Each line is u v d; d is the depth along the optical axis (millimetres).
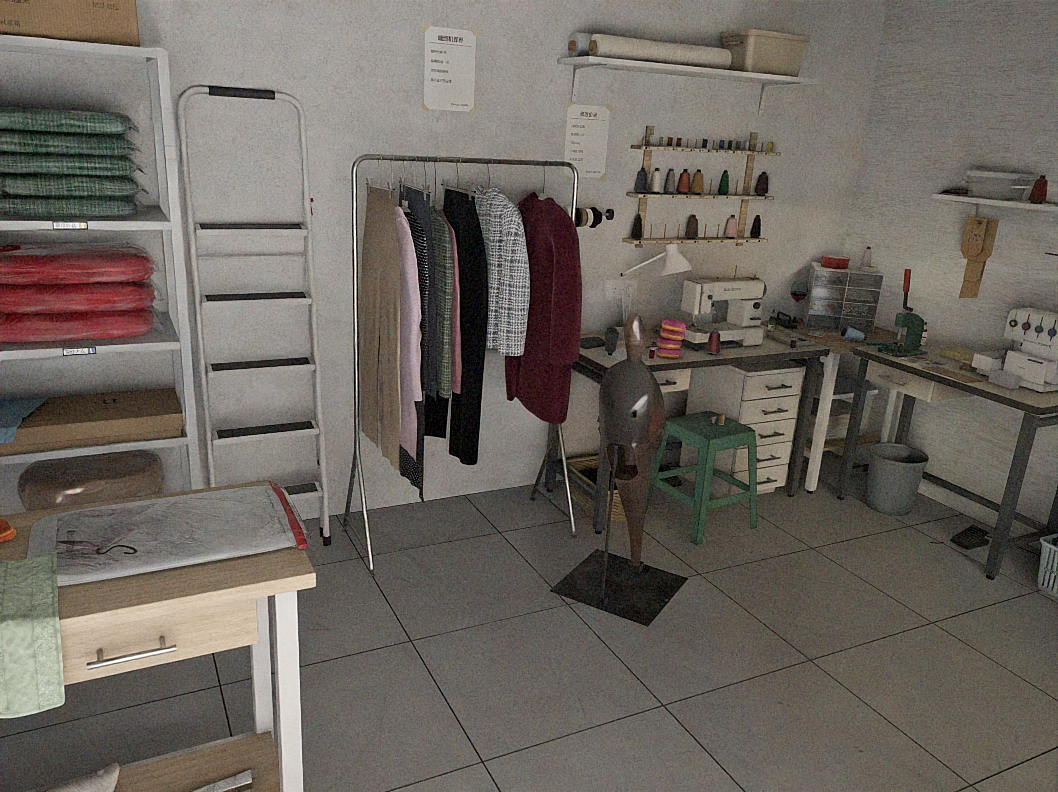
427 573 3200
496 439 3876
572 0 3399
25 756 2211
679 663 2748
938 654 2885
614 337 3433
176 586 1470
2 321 2518
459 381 2990
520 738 2372
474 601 3032
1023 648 2952
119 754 2233
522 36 3351
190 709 2412
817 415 4023
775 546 3576
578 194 3680
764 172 4026
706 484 3503
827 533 3723
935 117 3947
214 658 2643
